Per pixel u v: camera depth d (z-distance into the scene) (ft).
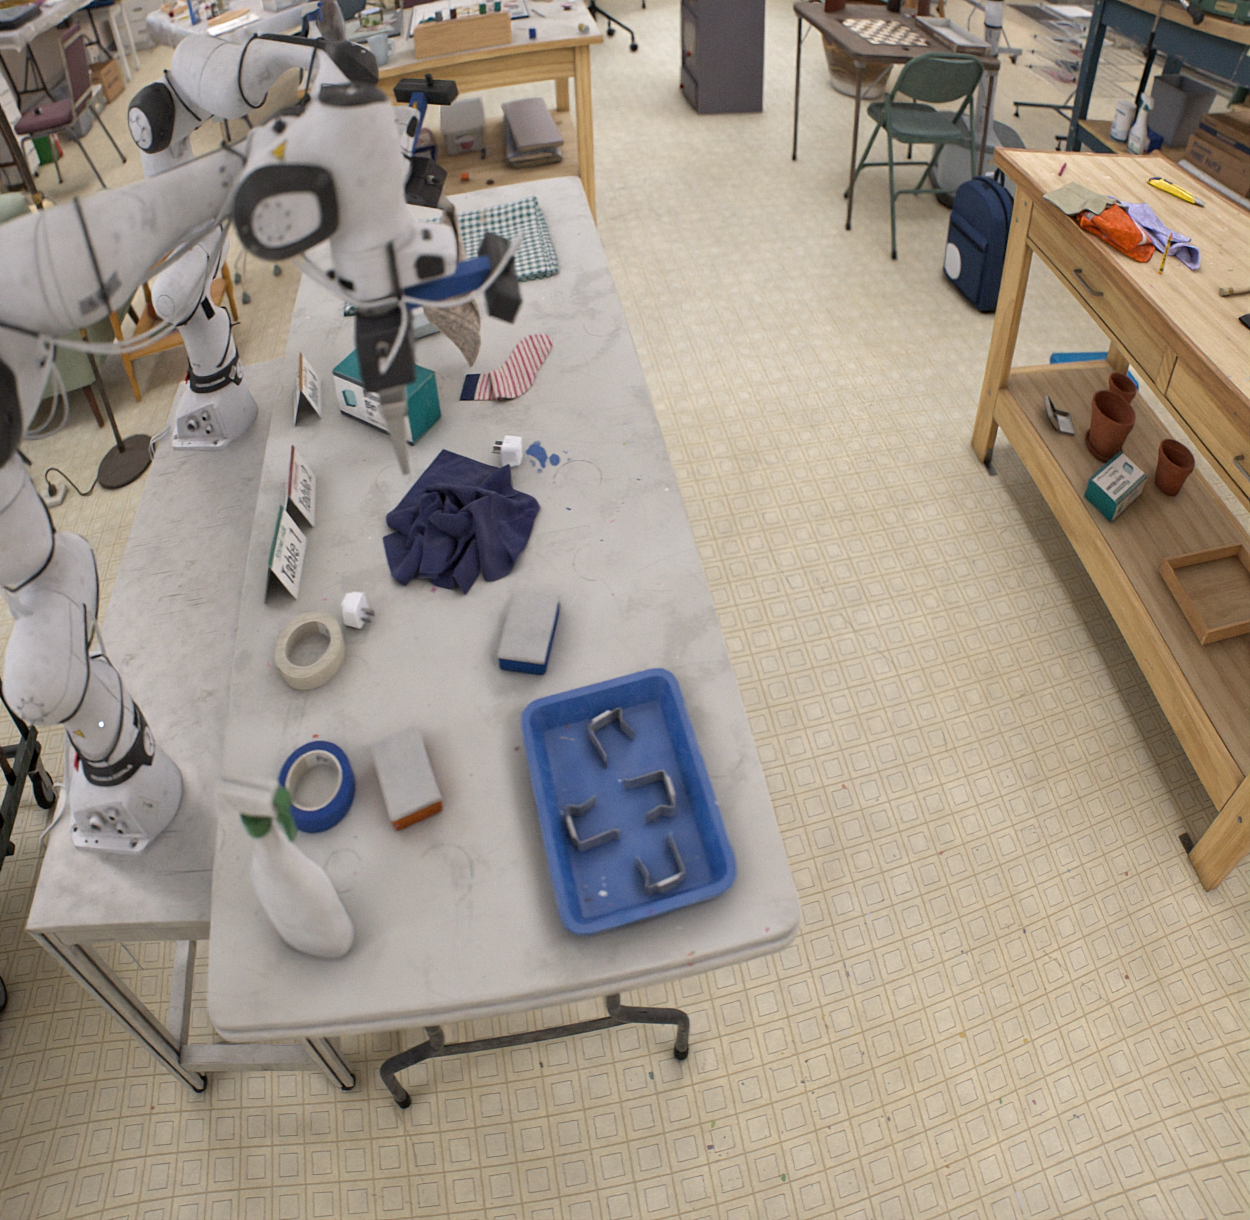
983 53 10.665
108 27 23.564
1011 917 5.629
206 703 4.427
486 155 11.749
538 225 6.743
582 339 5.749
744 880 3.372
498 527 4.562
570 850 3.469
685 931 3.249
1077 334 10.381
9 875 5.959
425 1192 4.674
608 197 12.724
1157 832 5.892
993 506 8.296
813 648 7.284
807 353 9.971
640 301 10.756
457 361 5.657
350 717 3.921
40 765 6.256
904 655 7.190
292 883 2.882
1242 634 6.021
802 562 7.901
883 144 14.244
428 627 4.247
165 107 4.198
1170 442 7.123
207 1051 4.747
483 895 3.368
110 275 2.415
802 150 13.905
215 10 14.448
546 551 4.539
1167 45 11.369
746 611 7.566
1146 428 7.755
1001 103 16.360
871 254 11.530
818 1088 5.028
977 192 9.965
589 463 4.956
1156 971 5.201
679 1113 4.995
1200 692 5.695
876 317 10.478
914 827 6.176
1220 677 5.767
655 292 10.885
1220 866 5.364
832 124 14.785
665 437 9.059
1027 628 7.297
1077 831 5.995
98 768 3.589
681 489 8.556
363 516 4.762
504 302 2.795
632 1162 4.804
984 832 6.089
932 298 10.807
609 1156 4.834
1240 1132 4.547
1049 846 5.947
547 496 4.798
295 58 4.074
